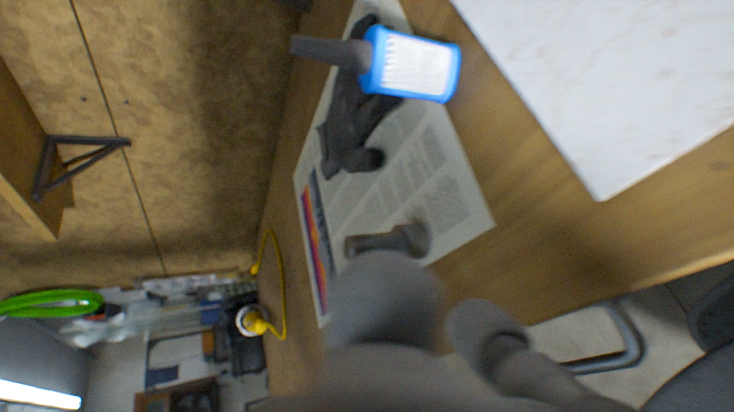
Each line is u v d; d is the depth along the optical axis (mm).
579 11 143
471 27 203
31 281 1032
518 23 171
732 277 550
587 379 1016
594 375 996
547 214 163
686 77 112
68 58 515
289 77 642
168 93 613
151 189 823
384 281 59
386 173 308
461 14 211
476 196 205
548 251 163
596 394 83
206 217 994
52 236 621
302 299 624
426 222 254
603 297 141
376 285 59
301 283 625
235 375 2789
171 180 815
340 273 66
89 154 681
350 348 52
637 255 129
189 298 5102
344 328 60
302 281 618
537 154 166
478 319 118
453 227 226
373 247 235
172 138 704
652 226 124
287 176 696
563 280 157
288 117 664
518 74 172
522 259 177
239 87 643
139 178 779
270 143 799
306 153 554
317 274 526
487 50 193
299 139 593
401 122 280
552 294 162
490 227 196
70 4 458
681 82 114
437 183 240
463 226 217
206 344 5014
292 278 695
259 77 636
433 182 244
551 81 156
